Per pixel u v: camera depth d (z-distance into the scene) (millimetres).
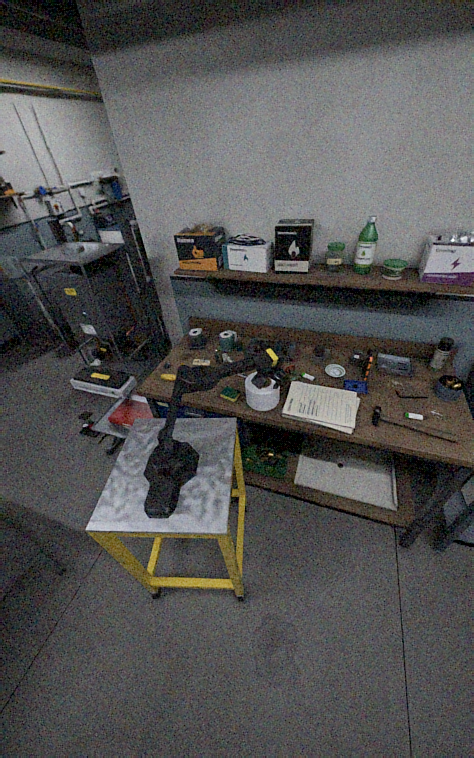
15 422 2489
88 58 2543
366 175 1084
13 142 3162
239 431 1390
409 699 1144
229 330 1649
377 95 945
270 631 1328
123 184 4740
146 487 1029
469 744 1052
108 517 954
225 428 1217
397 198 1098
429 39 841
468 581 1424
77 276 1357
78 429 2378
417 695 1150
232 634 1329
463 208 1053
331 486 1686
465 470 1055
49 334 3282
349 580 1459
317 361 1454
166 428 963
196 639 1323
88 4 1036
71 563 1603
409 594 1400
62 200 3792
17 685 1245
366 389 1289
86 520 1785
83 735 1127
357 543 1587
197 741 1097
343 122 1013
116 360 1832
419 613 1343
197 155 1226
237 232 1377
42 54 3262
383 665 1221
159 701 1183
